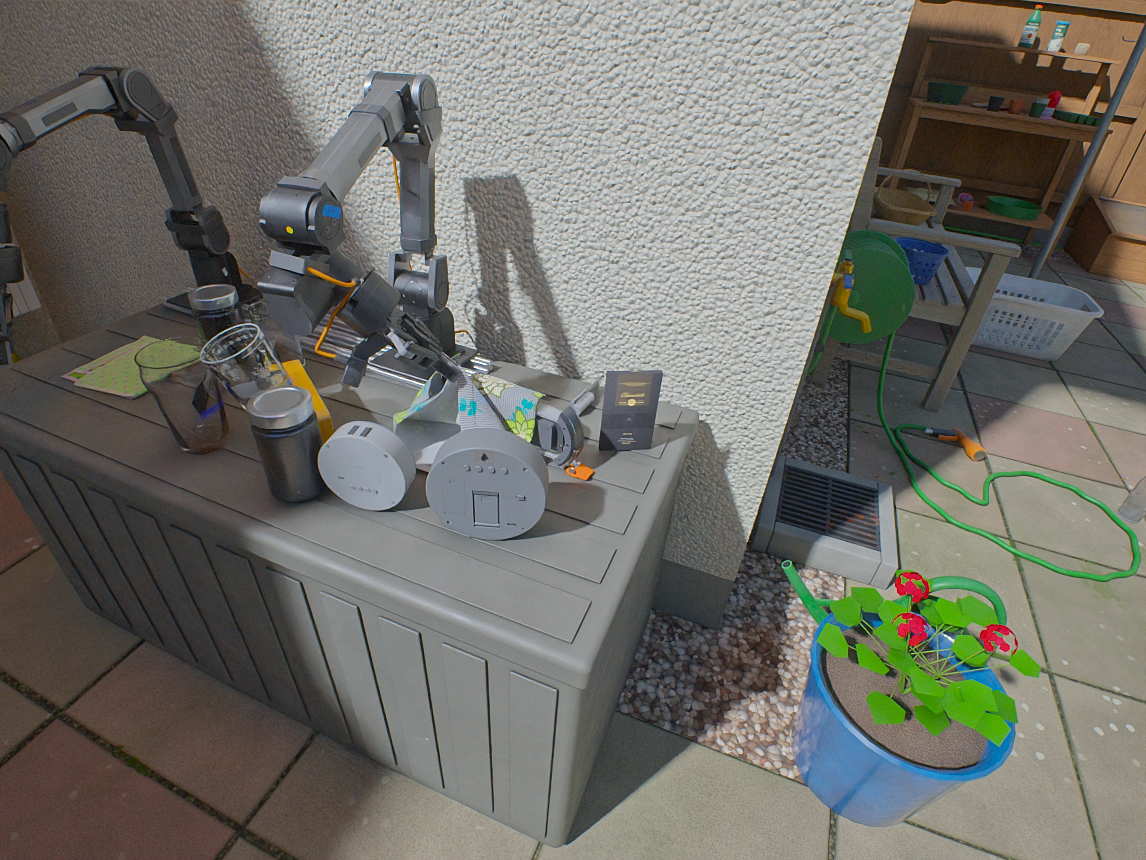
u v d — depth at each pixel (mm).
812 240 829
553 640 612
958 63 4082
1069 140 3981
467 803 951
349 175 686
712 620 1307
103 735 1019
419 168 863
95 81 843
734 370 977
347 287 707
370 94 752
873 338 1727
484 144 936
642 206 895
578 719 697
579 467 832
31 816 898
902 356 2551
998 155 4267
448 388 820
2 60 1236
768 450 1030
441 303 965
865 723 907
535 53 836
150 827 906
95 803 926
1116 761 1092
